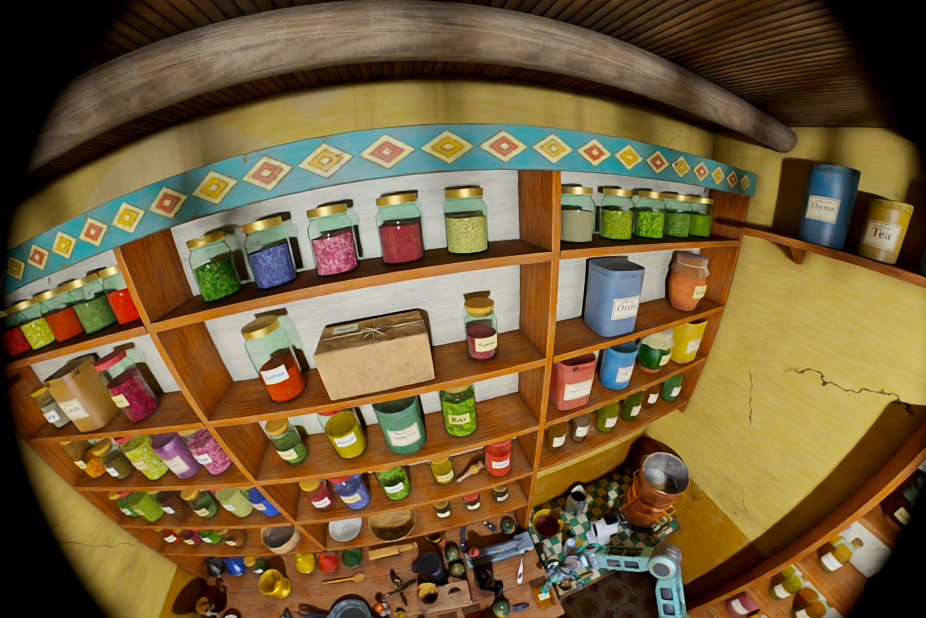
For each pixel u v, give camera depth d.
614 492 1.384
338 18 0.193
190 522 0.580
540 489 1.291
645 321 0.777
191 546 0.655
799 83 0.256
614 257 0.788
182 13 0.124
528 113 0.556
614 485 1.427
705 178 0.557
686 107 0.392
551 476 1.258
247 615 0.662
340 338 0.548
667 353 0.848
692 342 0.883
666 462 1.111
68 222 0.206
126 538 0.482
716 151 0.730
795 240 0.460
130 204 0.252
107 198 0.322
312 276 0.497
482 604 0.837
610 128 0.620
